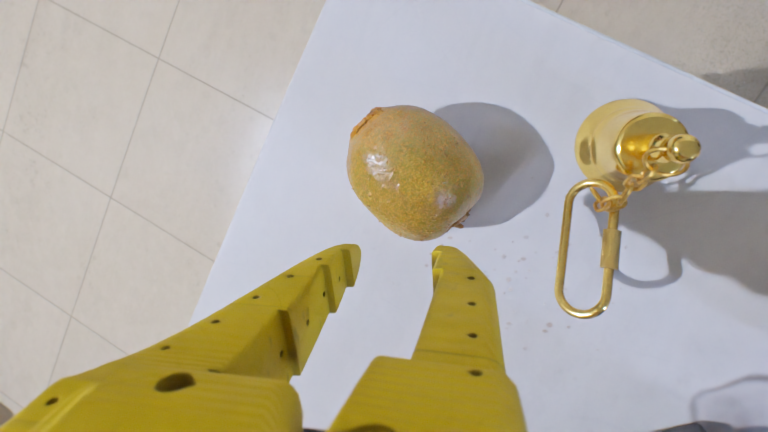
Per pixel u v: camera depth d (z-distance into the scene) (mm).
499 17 175
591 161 165
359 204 199
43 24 1298
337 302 105
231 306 84
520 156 180
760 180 162
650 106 161
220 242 1259
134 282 1351
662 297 175
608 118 159
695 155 115
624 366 182
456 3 178
